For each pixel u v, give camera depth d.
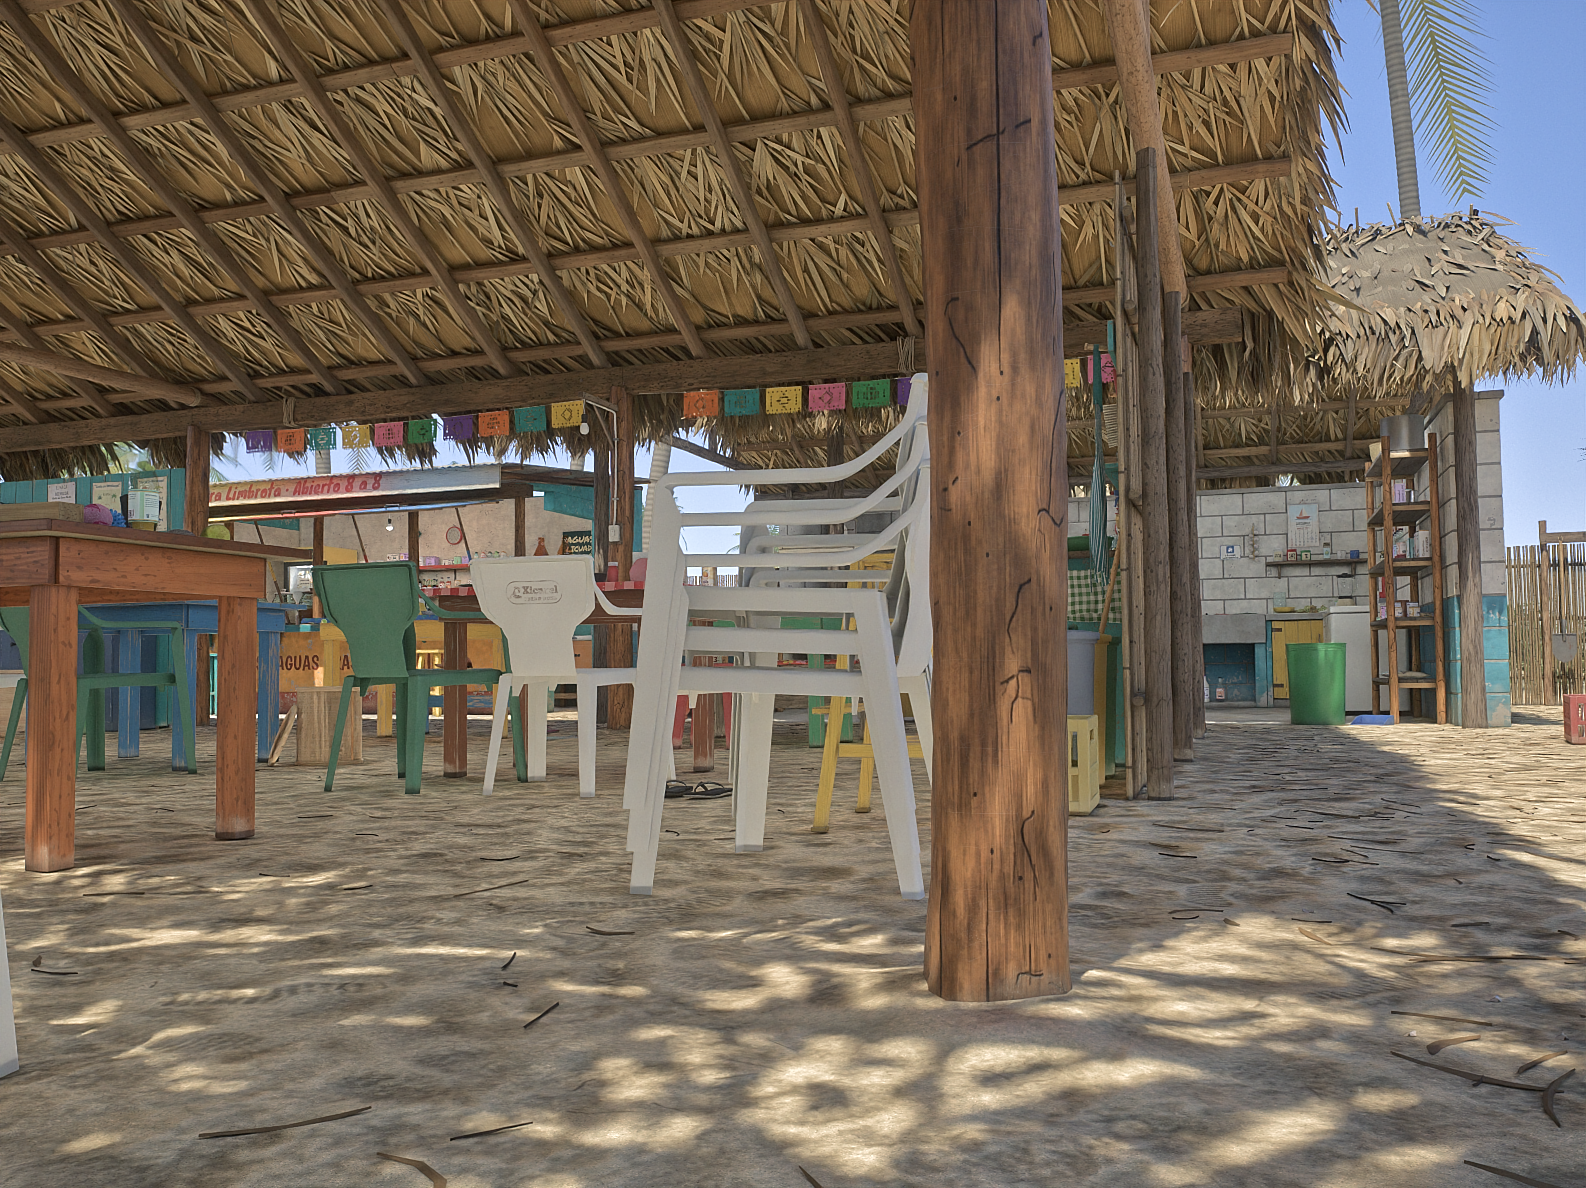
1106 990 1.581
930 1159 1.096
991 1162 1.087
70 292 8.873
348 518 15.736
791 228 7.422
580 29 6.506
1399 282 8.623
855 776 4.920
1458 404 8.064
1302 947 1.897
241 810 3.254
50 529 2.643
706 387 8.341
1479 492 8.134
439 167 7.519
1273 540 12.477
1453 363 8.099
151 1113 1.239
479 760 5.989
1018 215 1.547
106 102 7.542
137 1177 1.075
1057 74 6.303
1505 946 1.904
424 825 3.493
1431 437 8.497
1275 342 7.489
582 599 4.245
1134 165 6.749
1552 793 4.029
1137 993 1.590
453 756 5.050
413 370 9.000
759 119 6.916
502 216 7.798
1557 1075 1.315
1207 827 3.312
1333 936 1.983
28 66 7.388
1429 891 2.351
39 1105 1.255
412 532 12.514
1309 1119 1.180
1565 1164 1.071
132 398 9.950
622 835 3.275
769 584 2.917
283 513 12.820
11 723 5.102
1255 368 7.577
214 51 7.074
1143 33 4.162
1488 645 8.082
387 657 4.488
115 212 8.285
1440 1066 1.337
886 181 7.123
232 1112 1.235
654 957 1.878
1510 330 7.569
